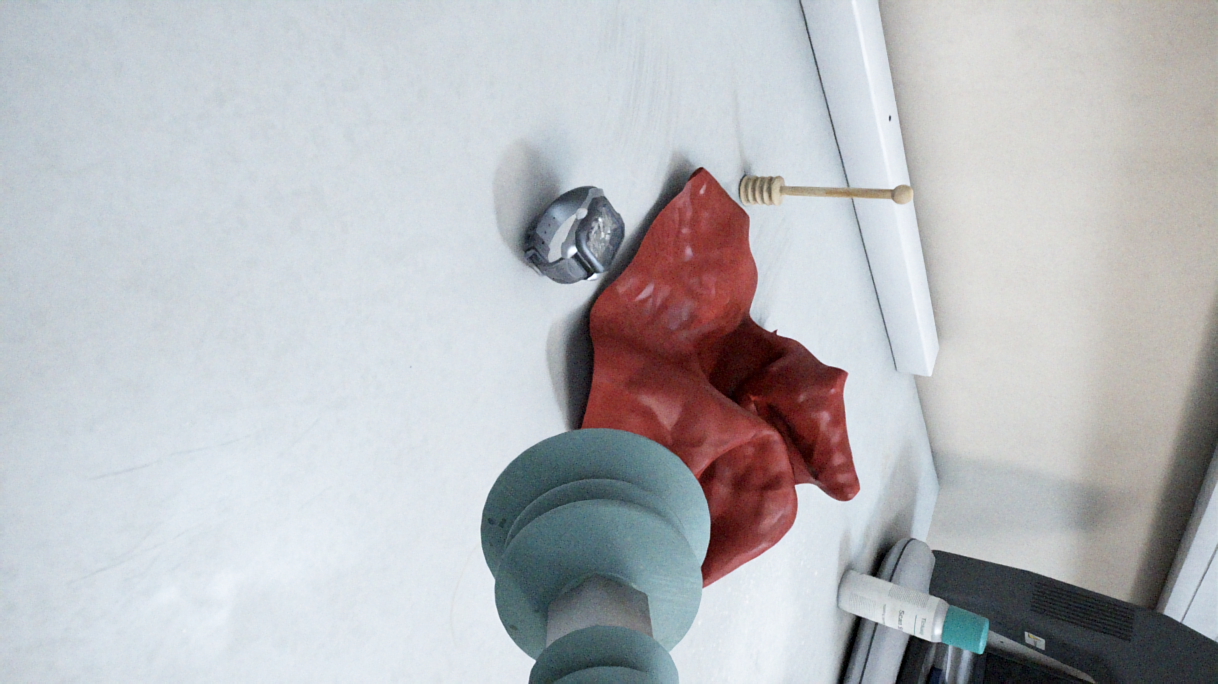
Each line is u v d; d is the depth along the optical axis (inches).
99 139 7.62
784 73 20.70
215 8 8.36
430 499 12.01
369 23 9.96
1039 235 26.77
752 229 20.36
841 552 31.59
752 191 19.23
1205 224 23.40
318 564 10.44
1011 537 50.18
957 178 26.22
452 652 12.90
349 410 10.52
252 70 8.79
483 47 11.65
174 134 8.19
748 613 23.88
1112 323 28.89
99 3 7.46
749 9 18.55
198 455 8.87
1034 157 24.09
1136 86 20.68
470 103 11.58
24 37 7.02
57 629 7.90
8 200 7.08
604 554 3.41
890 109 23.86
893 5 21.82
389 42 10.25
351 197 10.09
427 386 11.64
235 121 8.70
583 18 13.49
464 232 11.84
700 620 20.99
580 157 13.94
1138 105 21.11
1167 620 32.36
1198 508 35.11
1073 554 48.13
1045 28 20.44
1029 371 33.80
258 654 9.87
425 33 10.72
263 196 9.10
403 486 11.51
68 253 7.53
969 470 44.62
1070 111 22.18
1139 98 20.93
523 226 12.93
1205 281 25.25
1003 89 22.54
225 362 8.99
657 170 16.13
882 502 36.20
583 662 2.87
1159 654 31.79
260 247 9.15
